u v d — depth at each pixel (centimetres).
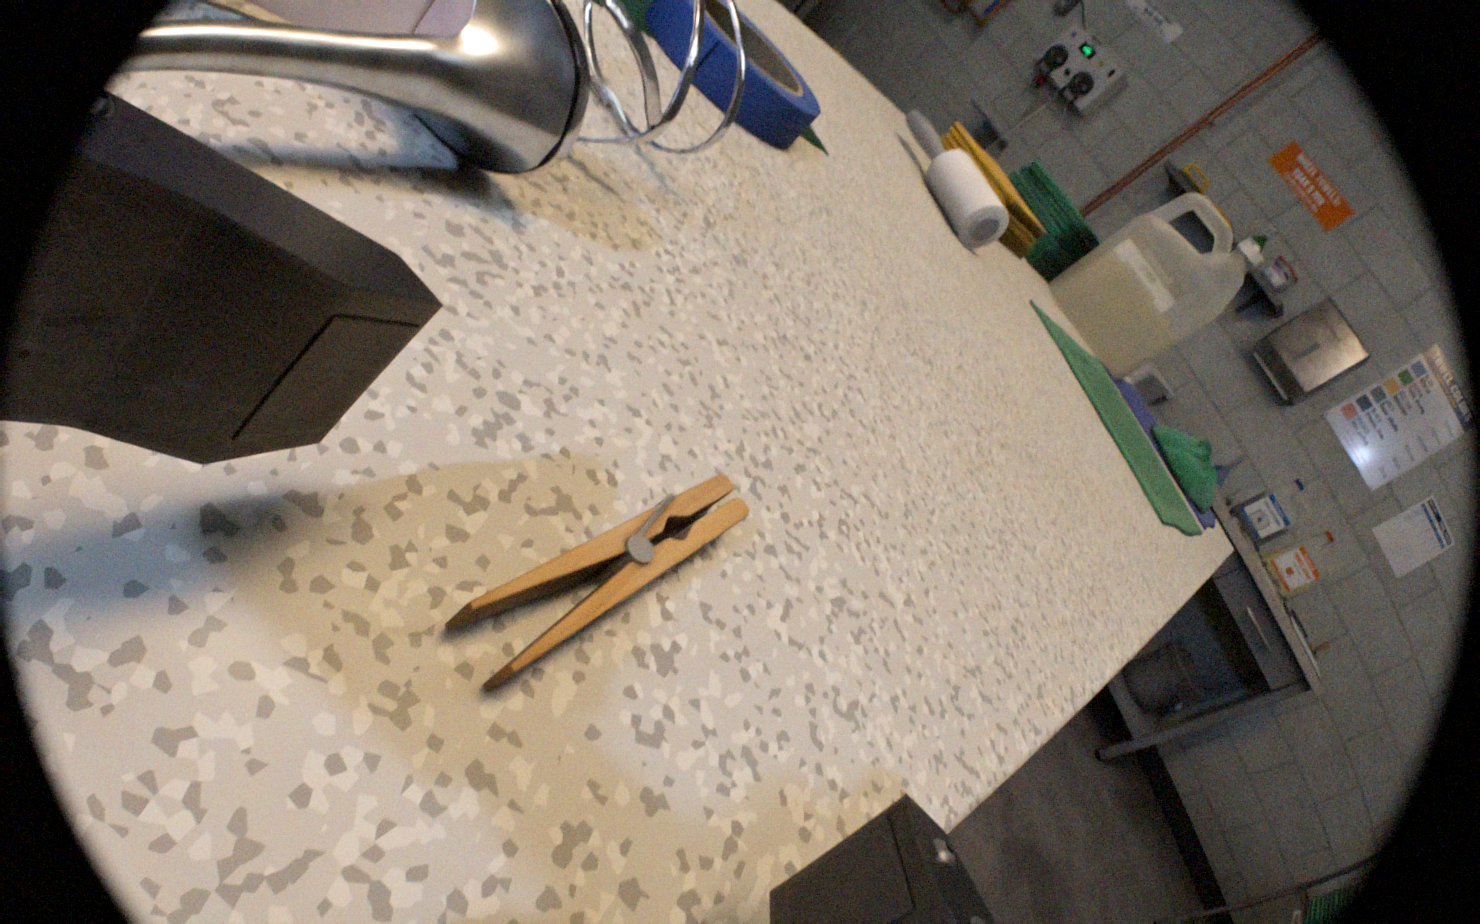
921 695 18.0
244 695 7.6
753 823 12.0
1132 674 250.2
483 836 8.8
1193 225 265.7
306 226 5.9
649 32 31.9
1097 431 62.7
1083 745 242.0
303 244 5.6
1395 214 209.4
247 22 9.5
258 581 8.4
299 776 7.6
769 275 25.8
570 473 13.4
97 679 6.5
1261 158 245.4
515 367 13.8
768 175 32.4
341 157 13.3
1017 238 88.6
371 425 10.8
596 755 10.6
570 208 18.4
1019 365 51.5
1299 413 239.0
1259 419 249.2
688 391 17.8
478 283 14.3
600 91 24.1
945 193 63.9
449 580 10.4
